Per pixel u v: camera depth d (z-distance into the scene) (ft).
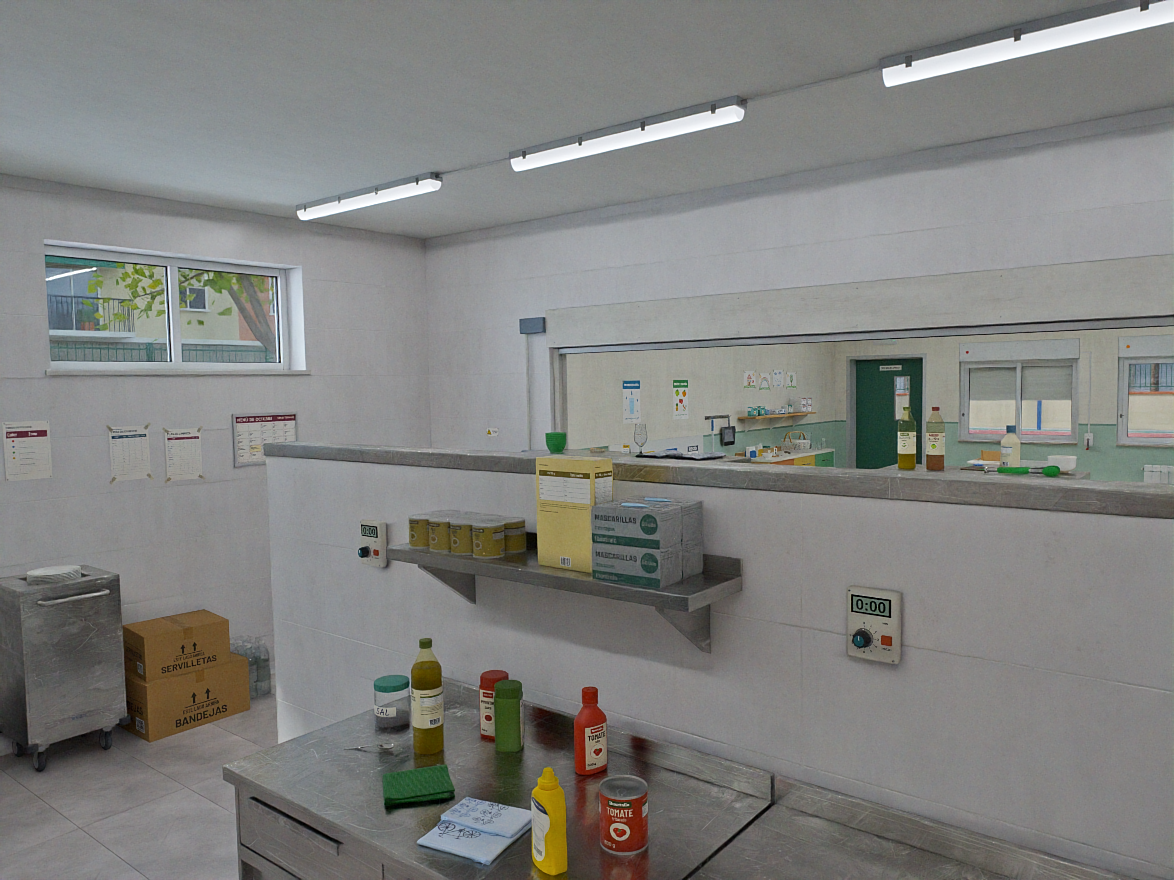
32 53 9.067
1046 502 5.208
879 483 5.839
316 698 10.252
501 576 7.036
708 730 6.843
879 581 5.905
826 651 6.178
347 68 9.653
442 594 8.729
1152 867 5.001
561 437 17.463
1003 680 5.446
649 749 6.960
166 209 16.065
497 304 19.556
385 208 17.263
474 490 8.345
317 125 11.728
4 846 11.305
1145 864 5.022
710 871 5.420
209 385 16.801
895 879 5.298
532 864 5.535
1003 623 5.426
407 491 8.973
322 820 6.223
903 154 13.766
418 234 20.286
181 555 16.454
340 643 9.880
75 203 14.848
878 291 14.033
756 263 15.484
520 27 8.629
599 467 6.660
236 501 17.301
